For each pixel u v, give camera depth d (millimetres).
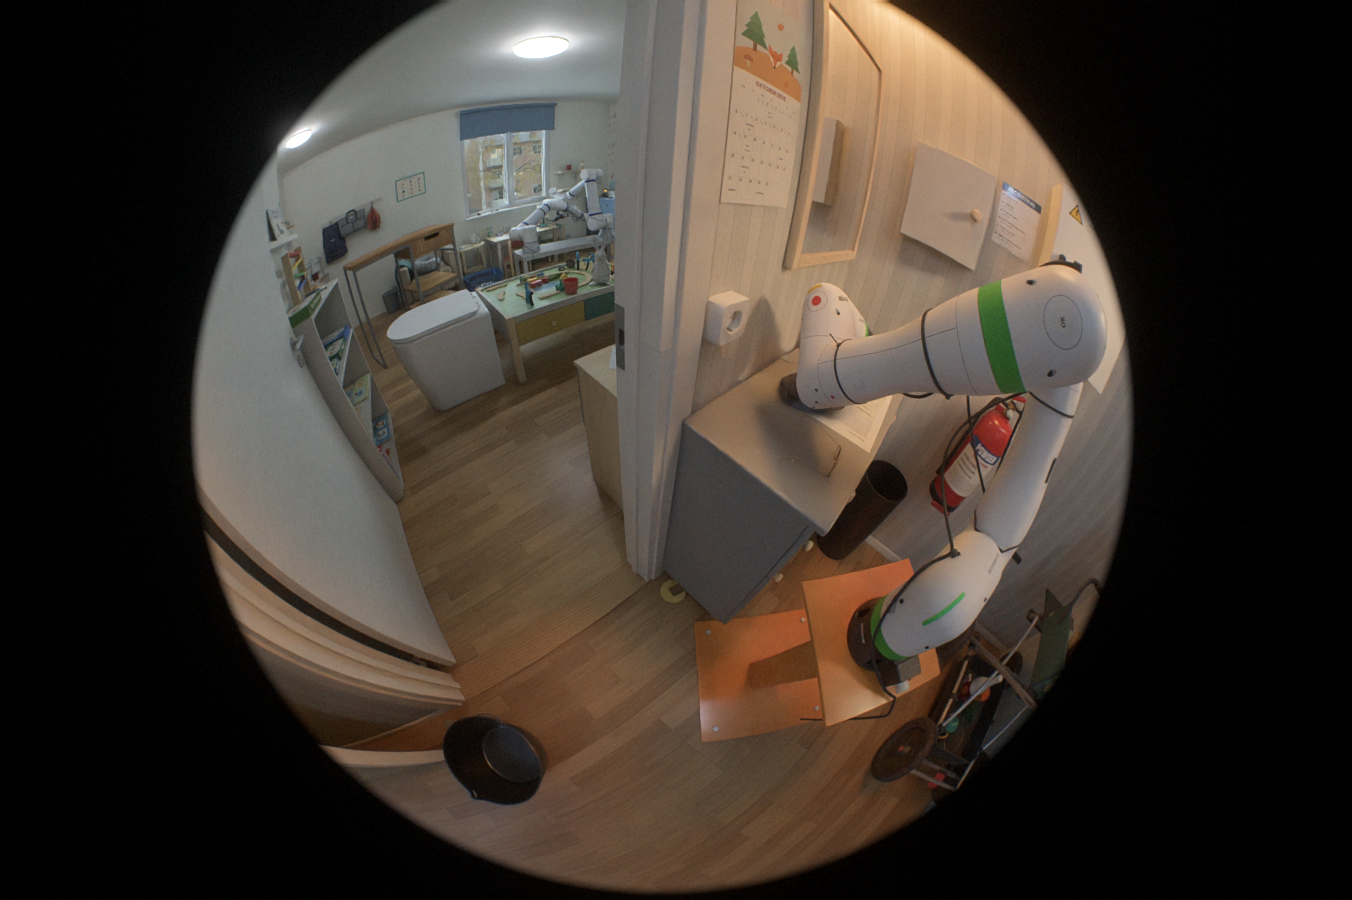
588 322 2737
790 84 319
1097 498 307
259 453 300
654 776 628
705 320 543
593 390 1109
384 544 889
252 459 266
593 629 1047
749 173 405
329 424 796
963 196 464
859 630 423
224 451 166
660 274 433
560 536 1327
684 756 694
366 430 1096
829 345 493
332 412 875
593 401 1149
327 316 1093
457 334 1582
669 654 996
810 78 329
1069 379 121
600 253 2048
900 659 339
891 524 1201
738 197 424
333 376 826
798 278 711
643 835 415
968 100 255
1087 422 352
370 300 2860
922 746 404
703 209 384
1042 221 298
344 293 2506
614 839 389
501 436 1723
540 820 411
